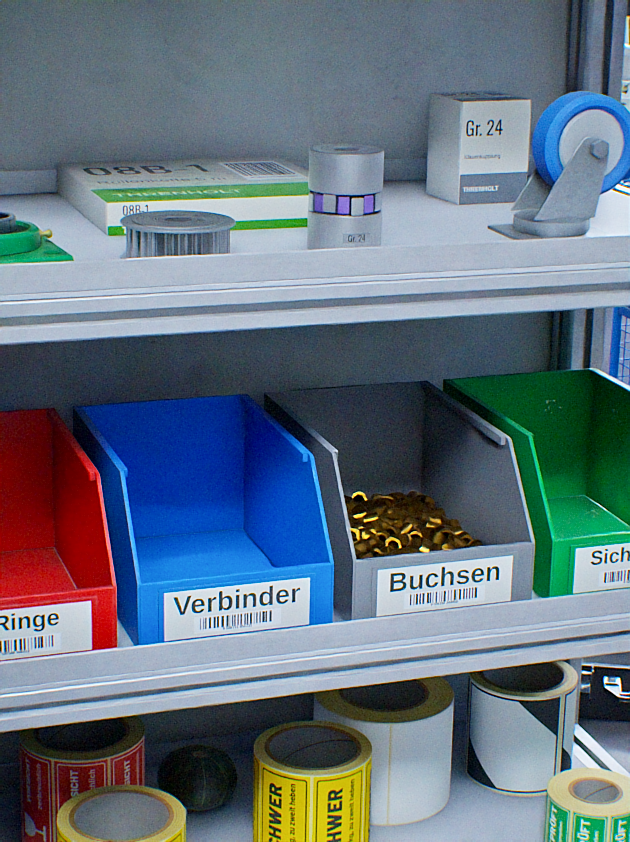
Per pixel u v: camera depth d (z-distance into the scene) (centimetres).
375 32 160.7
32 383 159.7
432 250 125.3
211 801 160.7
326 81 160.5
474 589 137.2
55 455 145.9
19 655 126.7
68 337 118.6
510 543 137.7
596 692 401.2
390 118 163.5
